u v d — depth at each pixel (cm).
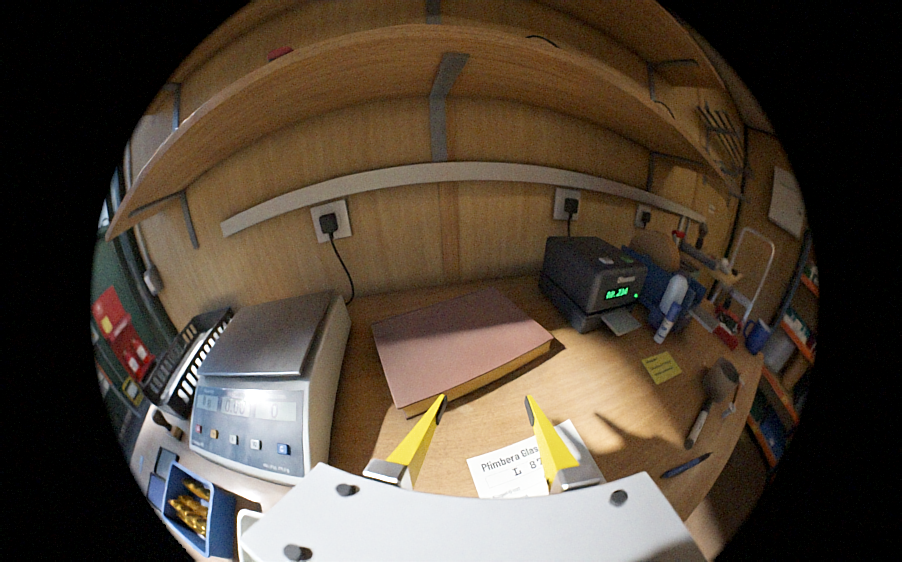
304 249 42.0
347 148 32.6
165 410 13.4
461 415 26.7
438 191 42.1
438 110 31.4
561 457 7.2
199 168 17.2
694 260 56.6
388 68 16.1
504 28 19.6
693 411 18.4
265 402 18.9
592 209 50.1
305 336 26.2
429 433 10.9
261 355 22.6
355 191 36.6
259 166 27.9
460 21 18.1
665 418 19.9
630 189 45.5
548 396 27.9
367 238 44.6
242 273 39.6
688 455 13.3
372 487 5.2
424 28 9.3
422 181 38.5
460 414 26.8
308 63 9.4
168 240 23.3
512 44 11.2
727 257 86.3
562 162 41.6
